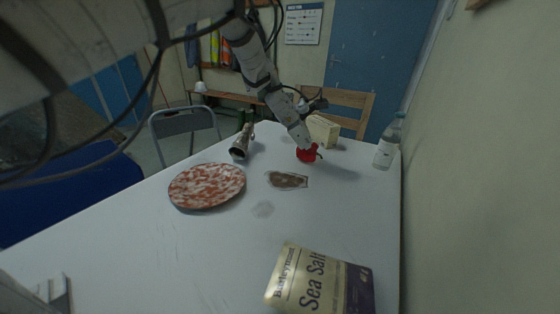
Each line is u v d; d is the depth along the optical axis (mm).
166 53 3322
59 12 144
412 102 1077
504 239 179
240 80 3040
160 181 613
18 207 550
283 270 347
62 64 159
